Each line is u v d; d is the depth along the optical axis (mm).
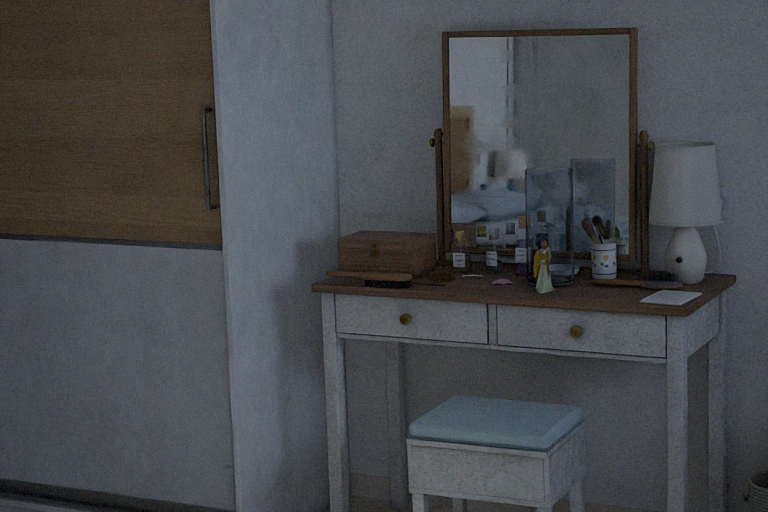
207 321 4304
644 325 3859
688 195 3979
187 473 4422
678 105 4181
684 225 3985
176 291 4335
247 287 4259
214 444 4363
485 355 4566
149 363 4419
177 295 4336
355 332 4238
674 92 4180
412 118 4546
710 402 4202
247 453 4299
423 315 4135
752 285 4171
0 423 4711
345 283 4239
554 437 3870
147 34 4236
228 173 4149
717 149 4153
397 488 4693
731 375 4238
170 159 4270
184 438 4407
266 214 4330
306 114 4501
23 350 4622
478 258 4524
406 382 4701
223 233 4163
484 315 4053
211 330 4303
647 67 4202
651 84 4205
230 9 4121
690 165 3974
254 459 4334
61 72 4389
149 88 4263
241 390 4256
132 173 4336
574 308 3914
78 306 4501
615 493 4451
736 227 4164
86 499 4602
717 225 4187
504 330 4034
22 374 4639
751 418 4233
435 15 4458
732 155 4137
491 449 3877
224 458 4355
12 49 4454
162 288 4355
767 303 4160
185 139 4237
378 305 4192
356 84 4611
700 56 4132
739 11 4066
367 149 4630
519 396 4538
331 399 4309
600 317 3908
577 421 4035
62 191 4458
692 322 3930
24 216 4536
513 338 4026
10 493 4719
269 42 4303
